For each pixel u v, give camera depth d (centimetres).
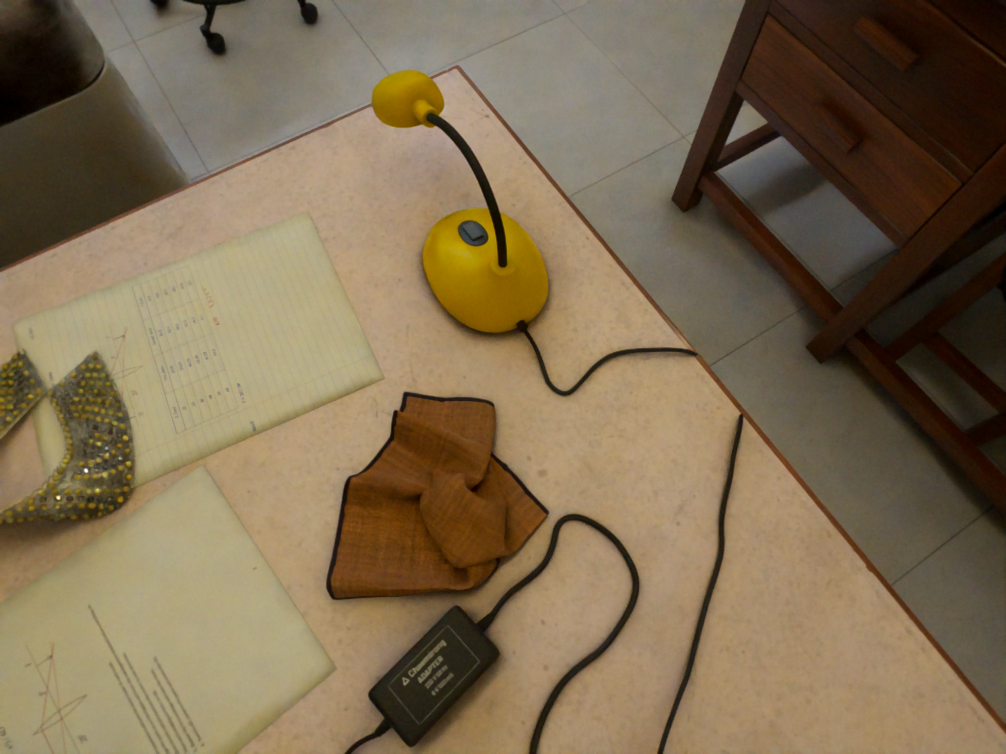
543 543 54.0
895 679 50.0
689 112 189.8
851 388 155.1
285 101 190.7
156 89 192.3
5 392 58.7
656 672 50.1
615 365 60.5
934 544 140.6
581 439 57.6
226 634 51.0
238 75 194.7
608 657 50.5
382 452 56.9
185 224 66.6
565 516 54.5
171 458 56.7
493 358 60.7
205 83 193.3
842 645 51.0
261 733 48.4
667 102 191.3
